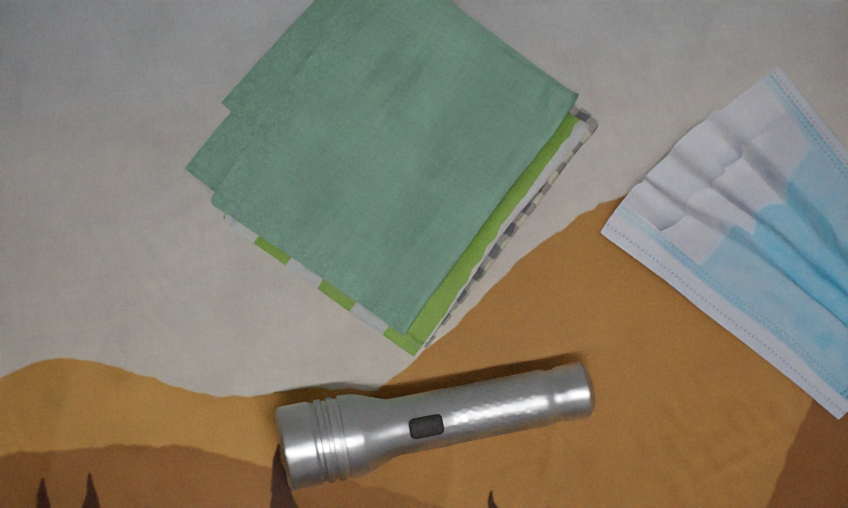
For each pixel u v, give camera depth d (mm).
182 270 954
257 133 960
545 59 981
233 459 930
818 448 930
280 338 945
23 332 946
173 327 946
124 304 949
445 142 956
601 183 964
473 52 964
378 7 974
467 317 947
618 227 954
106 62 981
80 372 941
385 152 955
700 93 976
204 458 930
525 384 908
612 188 963
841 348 937
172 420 935
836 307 940
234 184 958
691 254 944
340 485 926
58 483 927
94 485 927
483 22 986
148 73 980
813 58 980
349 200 949
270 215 953
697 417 934
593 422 934
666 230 949
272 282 952
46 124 973
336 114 960
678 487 924
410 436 899
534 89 956
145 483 927
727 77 978
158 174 966
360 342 944
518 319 947
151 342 944
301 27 981
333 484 926
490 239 939
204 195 963
